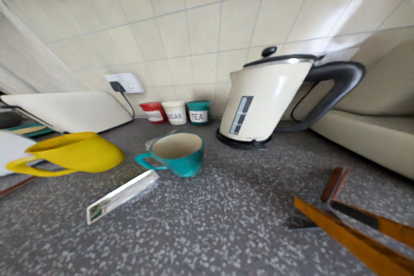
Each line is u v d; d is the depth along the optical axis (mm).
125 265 85
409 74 166
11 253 95
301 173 164
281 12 209
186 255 89
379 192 130
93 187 159
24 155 203
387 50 224
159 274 80
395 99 180
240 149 235
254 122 182
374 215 89
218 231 103
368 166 170
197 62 307
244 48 263
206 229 105
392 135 147
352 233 70
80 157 148
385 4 182
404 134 140
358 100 224
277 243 93
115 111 400
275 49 136
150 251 92
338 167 160
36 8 274
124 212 123
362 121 188
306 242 93
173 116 386
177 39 273
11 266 88
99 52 335
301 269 79
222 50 274
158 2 227
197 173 167
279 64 118
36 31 318
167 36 271
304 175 160
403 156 135
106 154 176
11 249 98
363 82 219
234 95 179
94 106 332
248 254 88
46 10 273
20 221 120
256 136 207
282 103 154
